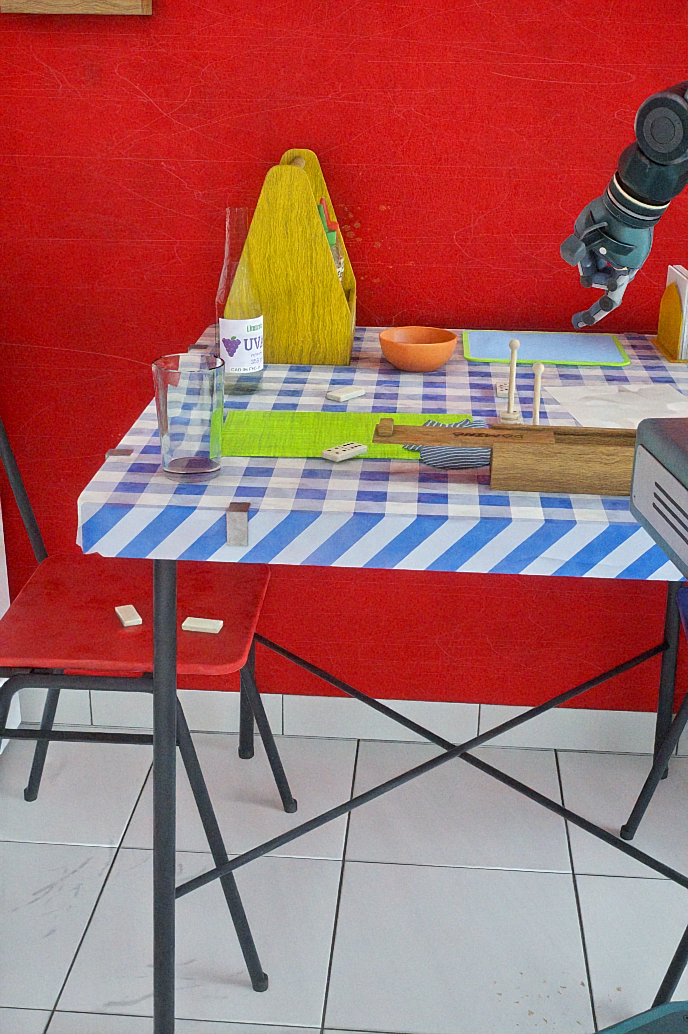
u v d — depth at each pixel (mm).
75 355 2020
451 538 1200
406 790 2086
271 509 1213
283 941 1740
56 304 1992
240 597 1712
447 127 1852
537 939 1751
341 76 1838
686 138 1112
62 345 2015
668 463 887
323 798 2061
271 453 1362
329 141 1872
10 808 2025
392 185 1888
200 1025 1593
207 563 1818
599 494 1261
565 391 1615
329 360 1721
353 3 1801
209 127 1877
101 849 1927
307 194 1643
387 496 1250
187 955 1712
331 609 2147
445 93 1835
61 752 2181
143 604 1688
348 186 1893
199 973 1680
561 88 1821
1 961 1696
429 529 1198
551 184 1870
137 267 1961
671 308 1796
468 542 1200
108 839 1951
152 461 1340
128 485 1270
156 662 1338
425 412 1521
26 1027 1586
